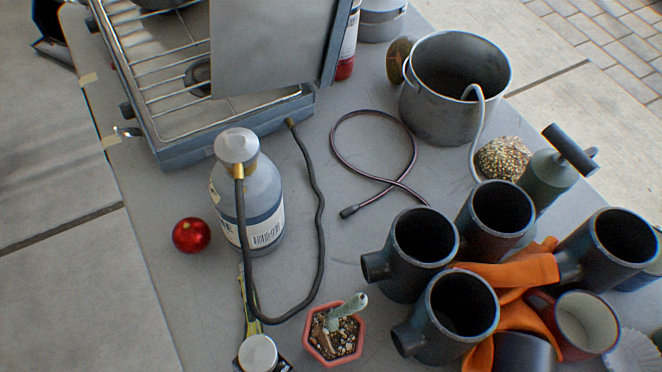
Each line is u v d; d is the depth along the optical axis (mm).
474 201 660
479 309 576
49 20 1999
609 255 566
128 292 1426
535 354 567
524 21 2202
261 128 805
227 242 727
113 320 1379
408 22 1032
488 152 801
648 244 593
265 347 471
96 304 1403
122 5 945
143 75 803
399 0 928
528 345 573
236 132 540
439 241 631
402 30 1017
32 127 1761
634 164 1759
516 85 1968
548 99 1929
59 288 1426
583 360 620
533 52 2085
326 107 887
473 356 621
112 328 1366
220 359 632
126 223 1554
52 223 1545
